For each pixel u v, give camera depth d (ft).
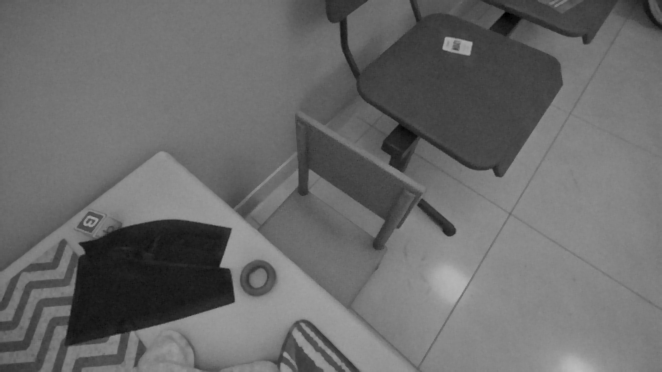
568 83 4.189
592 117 3.879
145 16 1.318
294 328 1.206
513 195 3.330
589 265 2.943
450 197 3.325
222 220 1.472
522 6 2.721
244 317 1.254
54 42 1.128
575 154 3.595
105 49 1.274
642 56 4.453
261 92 2.238
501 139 1.978
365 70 2.319
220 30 1.653
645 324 2.680
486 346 2.606
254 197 3.106
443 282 2.876
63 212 1.566
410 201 1.535
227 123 2.148
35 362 1.174
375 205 1.822
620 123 3.825
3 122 1.151
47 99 1.218
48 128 1.282
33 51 1.097
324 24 2.345
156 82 1.541
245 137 2.414
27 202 1.395
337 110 3.497
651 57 4.441
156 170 1.619
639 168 3.489
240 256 1.382
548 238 3.086
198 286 1.296
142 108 1.566
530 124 2.110
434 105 2.132
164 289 1.295
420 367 2.534
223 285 1.310
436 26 2.586
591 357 2.558
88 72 1.275
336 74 2.969
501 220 3.185
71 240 1.428
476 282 2.873
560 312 2.735
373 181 1.653
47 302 1.284
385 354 1.183
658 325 2.675
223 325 1.240
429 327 2.684
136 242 1.415
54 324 1.241
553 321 2.699
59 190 1.480
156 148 1.789
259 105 2.311
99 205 1.518
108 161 1.594
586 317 2.713
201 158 2.153
